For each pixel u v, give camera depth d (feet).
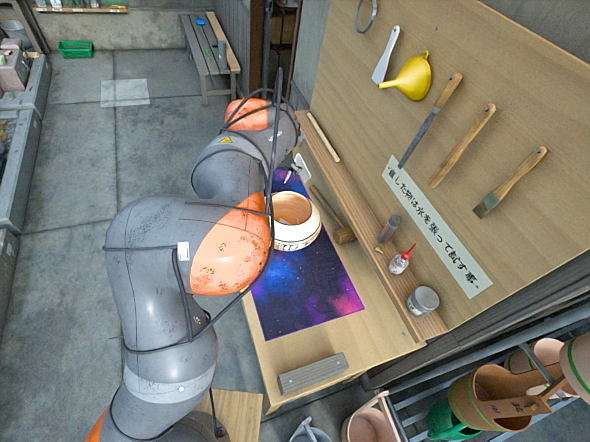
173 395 1.394
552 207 1.988
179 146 8.930
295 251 4.144
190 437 1.690
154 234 1.248
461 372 6.040
